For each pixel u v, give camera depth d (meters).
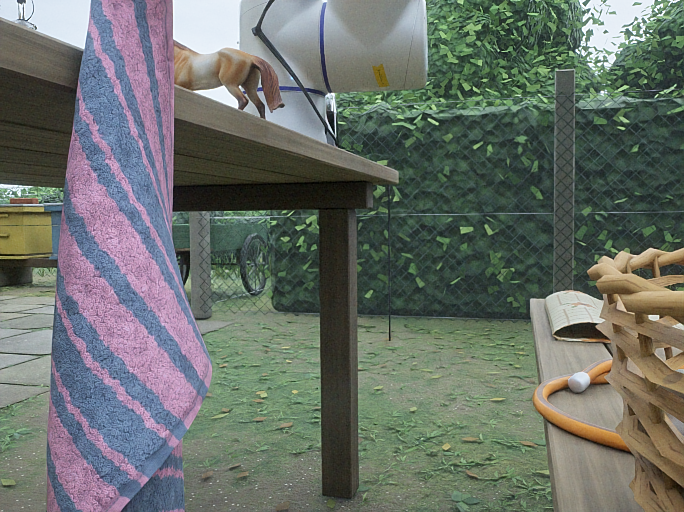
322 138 1.106
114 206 0.386
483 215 3.887
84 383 0.370
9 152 0.746
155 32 0.440
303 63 1.089
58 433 0.374
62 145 0.685
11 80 0.370
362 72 1.087
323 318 1.402
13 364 2.796
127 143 0.401
